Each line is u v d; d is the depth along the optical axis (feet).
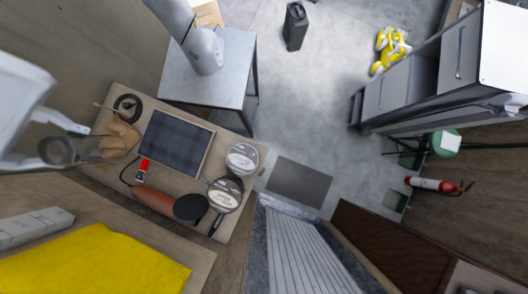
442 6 4.406
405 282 1.878
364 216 3.094
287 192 4.238
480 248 2.531
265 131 4.298
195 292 0.863
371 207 4.239
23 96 0.363
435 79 2.329
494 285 1.484
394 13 4.397
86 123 1.441
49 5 0.922
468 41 1.600
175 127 1.417
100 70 1.370
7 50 0.843
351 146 4.286
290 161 4.250
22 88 0.355
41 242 0.730
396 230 2.315
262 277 1.411
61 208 0.974
